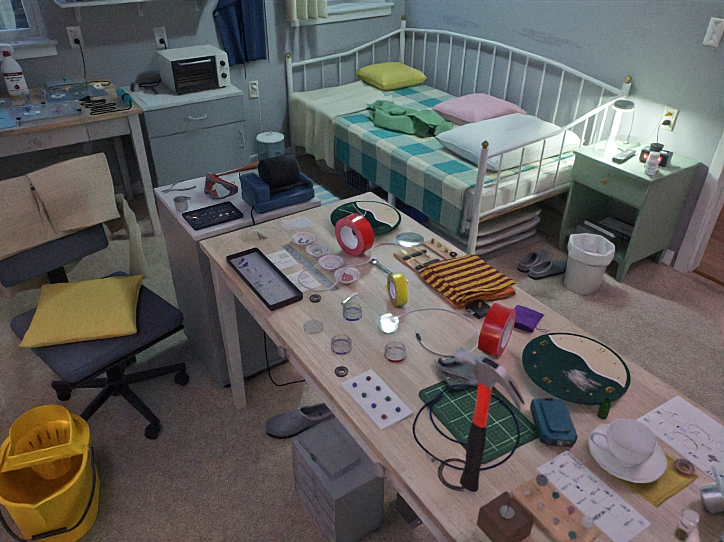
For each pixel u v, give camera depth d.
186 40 3.712
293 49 4.131
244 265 1.848
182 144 3.527
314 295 1.726
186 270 2.282
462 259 1.851
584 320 2.875
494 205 3.004
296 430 2.260
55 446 1.863
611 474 1.225
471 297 1.672
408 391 1.416
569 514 1.136
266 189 2.113
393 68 4.367
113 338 2.043
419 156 3.246
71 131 3.015
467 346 1.553
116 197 2.334
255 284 1.770
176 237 2.254
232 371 2.268
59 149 3.603
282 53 4.100
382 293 1.749
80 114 3.012
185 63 3.388
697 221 3.066
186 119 3.470
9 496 1.877
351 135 3.650
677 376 2.559
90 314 2.048
